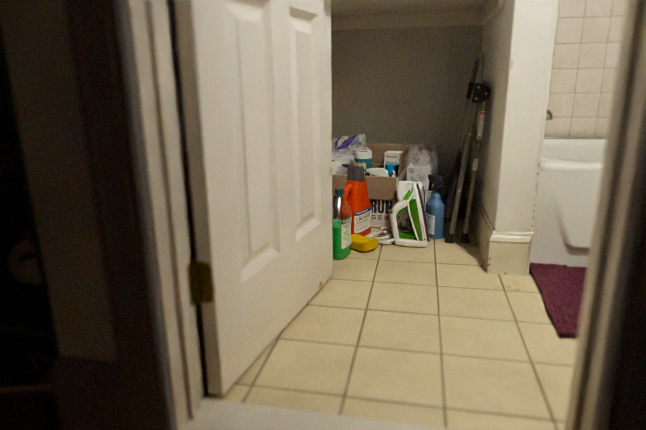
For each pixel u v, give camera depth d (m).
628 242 0.666
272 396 1.053
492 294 1.527
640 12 0.636
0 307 1.076
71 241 0.863
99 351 0.918
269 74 1.122
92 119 0.773
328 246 1.598
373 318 1.387
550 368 1.137
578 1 2.127
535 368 1.140
